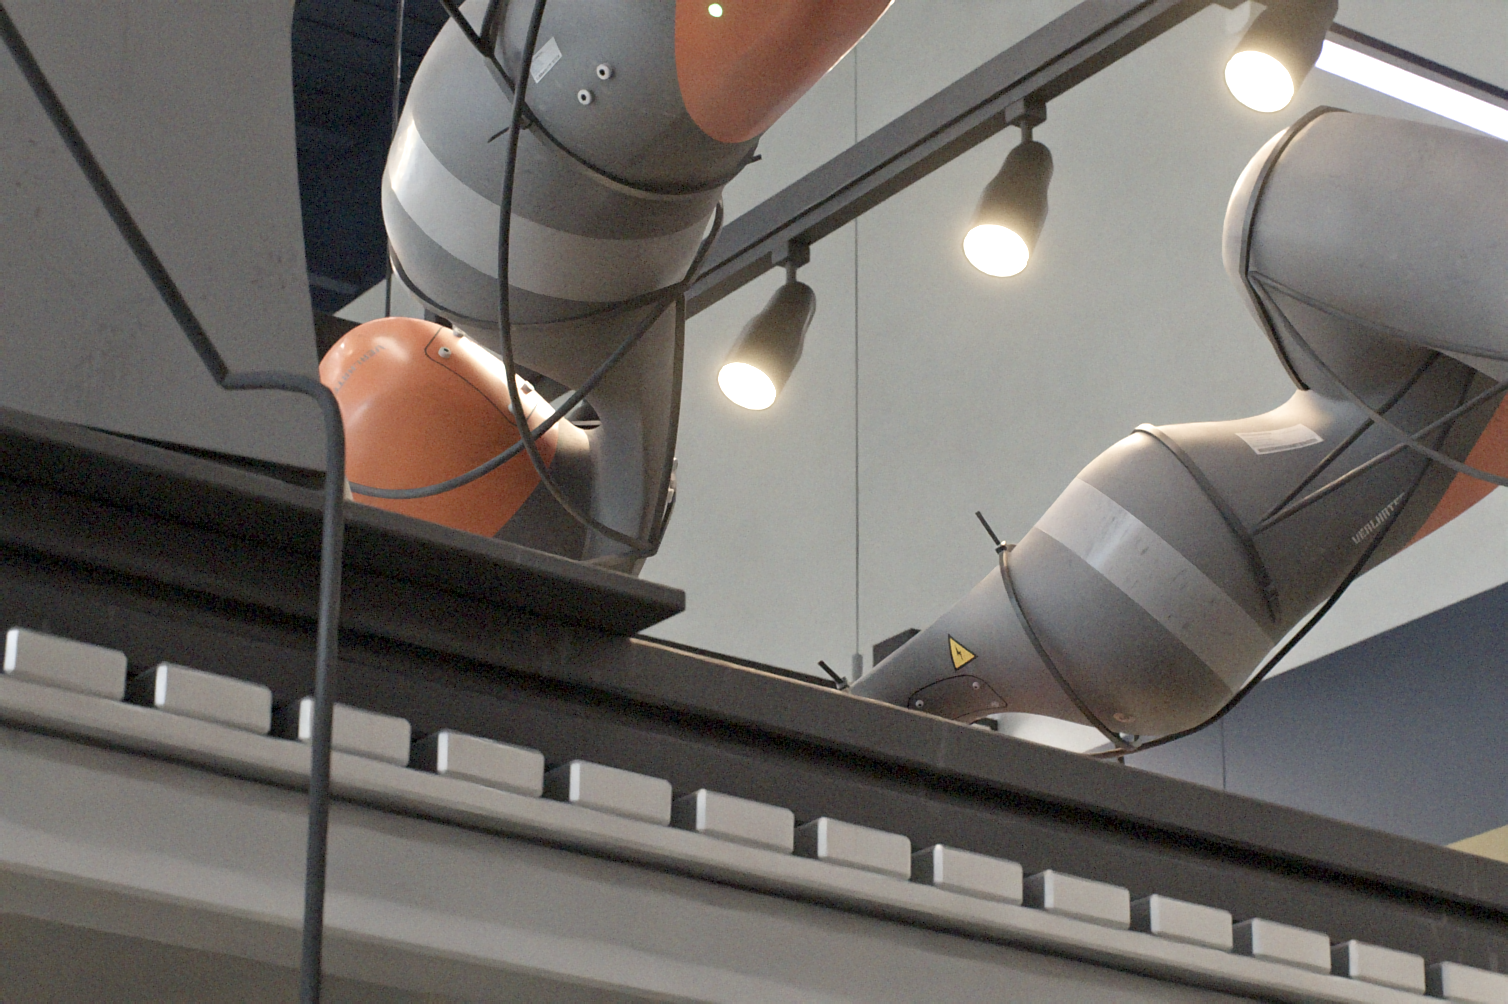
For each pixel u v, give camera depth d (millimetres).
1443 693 9792
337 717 902
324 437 909
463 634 947
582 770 941
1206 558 1948
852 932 990
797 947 978
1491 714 9629
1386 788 9888
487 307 1585
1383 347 1949
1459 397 1964
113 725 865
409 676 933
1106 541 1958
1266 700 10358
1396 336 1881
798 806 995
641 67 1495
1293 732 10237
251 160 925
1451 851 1143
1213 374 10944
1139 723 1985
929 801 1024
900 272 12390
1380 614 10133
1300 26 4009
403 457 1665
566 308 1584
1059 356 11575
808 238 4818
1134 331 11296
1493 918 1156
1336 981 1079
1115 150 11575
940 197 12297
